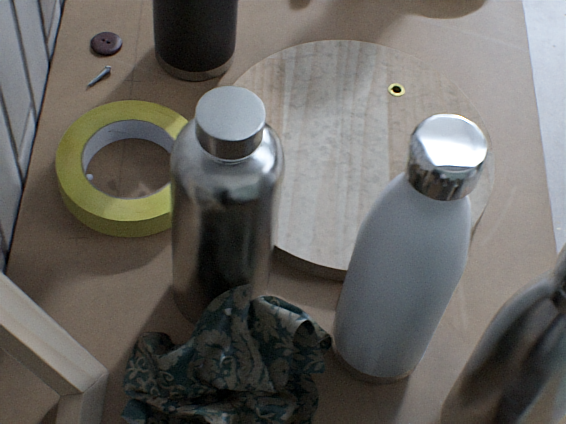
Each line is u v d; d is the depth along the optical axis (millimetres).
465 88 887
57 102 835
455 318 757
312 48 872
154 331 727
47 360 621
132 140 821
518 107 880
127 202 758
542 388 562
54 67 856
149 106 811
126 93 847
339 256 757
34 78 806
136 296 742
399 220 559
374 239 582
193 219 610
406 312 611
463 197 533
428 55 905
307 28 909
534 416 591
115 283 746
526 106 882
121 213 752
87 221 764
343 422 702
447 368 733
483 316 760
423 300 598
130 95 847
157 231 772
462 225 562
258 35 899
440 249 563
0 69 692
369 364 681
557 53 1975
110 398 696
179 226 634
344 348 689
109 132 805
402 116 839
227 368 659
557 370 547
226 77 868
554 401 572
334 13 923
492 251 794
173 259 689
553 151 1836
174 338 726
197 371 671
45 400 691
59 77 850
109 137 810
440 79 866
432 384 725
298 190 787
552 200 1773
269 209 614
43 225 768
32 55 792
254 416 685
